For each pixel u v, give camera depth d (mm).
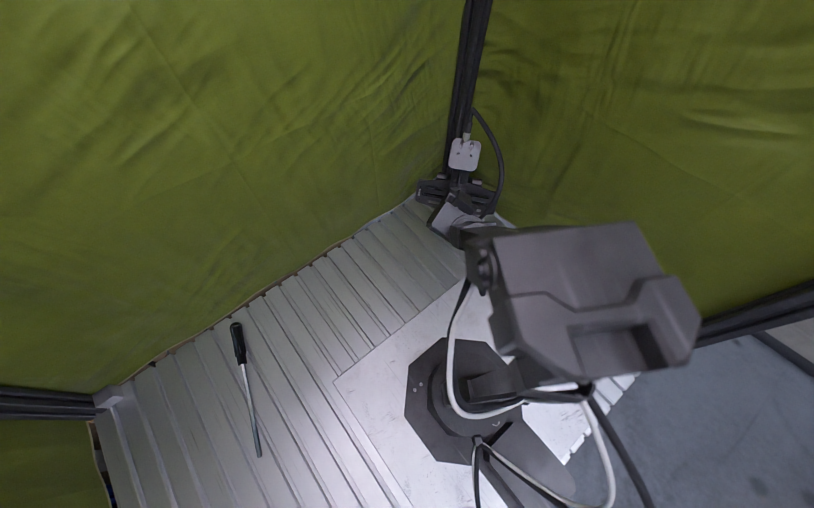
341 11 369
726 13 298
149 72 294
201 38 302
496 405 337
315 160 499
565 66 437
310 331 626
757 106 312
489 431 446
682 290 157
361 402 541
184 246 460
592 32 390
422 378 551
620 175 465
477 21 471
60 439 480
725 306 446
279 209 522
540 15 430
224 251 518
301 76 388
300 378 571
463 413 300
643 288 158
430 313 619
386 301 656
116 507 999
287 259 632
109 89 287
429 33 476
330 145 495
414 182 747
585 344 164
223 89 345
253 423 528
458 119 623
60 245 348
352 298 647
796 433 1245
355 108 481
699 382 1342
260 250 568
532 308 153
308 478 497
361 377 562
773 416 1275
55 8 236
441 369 489
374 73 456
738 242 393
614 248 173
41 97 266
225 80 340
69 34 249
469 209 501
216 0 292
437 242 713
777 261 370
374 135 545
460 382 385
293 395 557
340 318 627
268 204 499
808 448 1220
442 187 553
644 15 345
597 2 369
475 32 484
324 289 658
